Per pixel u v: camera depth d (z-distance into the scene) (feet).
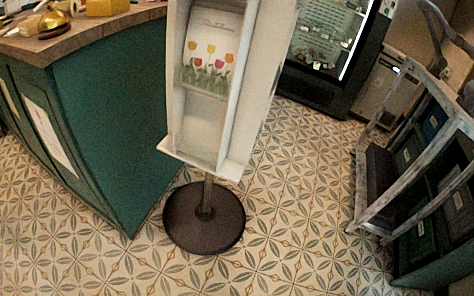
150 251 2.893
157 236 3.095
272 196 4.026
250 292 2.703
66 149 1.671
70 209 2.982
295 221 3.702
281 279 2.901
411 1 4.557
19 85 1.393
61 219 2.798
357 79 5.248
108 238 2.853
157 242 3.024
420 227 3.008
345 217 3.887
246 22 1.003
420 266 2.699
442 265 1.938
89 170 1.716
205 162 1.935
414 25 5.051
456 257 1.711
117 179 2.158
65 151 1.729
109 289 2.293
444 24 2.095
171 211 3.374
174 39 1.182
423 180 3.351
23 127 2.333
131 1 1.719
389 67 5.127
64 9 1.166
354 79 5.289
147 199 3.087
